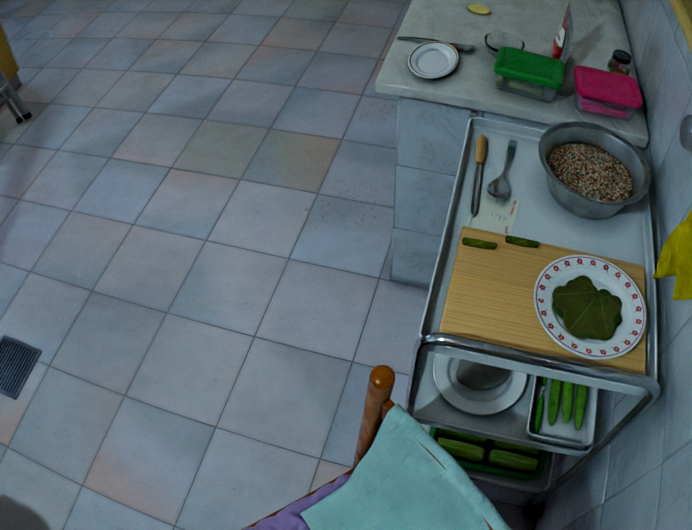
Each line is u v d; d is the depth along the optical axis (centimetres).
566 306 86.1
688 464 61.1
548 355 76.1
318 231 200.2
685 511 57.1
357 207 205.8
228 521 141.1
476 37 134.8
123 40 295.9
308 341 173.9
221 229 203.3
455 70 125.6
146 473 149.8
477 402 110.3
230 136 234.6
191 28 296.3
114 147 236.3
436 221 157.1
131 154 232.4
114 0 333.8
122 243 202.1
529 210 101.7
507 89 120.7
